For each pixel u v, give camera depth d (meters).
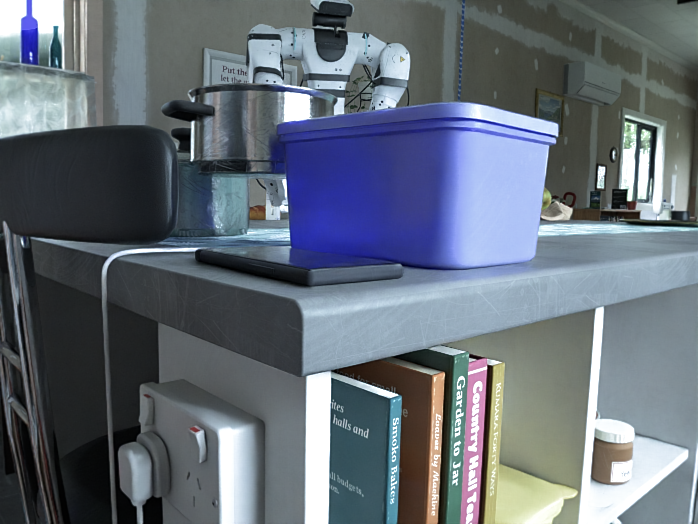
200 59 3.001
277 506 0.347
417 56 4.083
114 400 0.868
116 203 0.422
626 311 0.961
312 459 0.327
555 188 5.515
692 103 7.830
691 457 0.894
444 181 4.169
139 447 0.381
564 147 5.563
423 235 0.841
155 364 0.908
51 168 0.451
